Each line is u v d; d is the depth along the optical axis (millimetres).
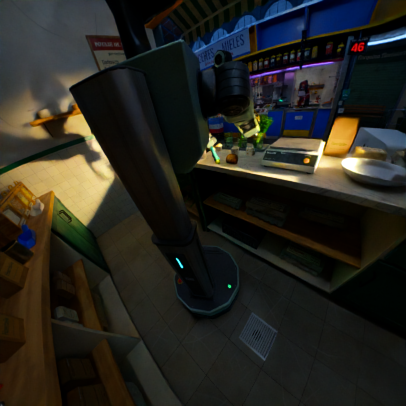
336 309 832
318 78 4531
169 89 253
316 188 546
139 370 685
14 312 340
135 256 1500
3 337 238
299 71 4774
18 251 488
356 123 588
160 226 400
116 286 1242
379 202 416
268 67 3338
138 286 1216
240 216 1071
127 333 847
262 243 1257
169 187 318
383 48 2919
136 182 299
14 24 733
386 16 1658
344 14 1913
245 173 754
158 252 1498
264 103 4652
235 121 415
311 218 876
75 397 321
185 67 226
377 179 425
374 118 4071
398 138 964
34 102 998
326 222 823
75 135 1337
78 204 1572
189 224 453
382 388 493
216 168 885
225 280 909
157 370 681
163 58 220
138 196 328
